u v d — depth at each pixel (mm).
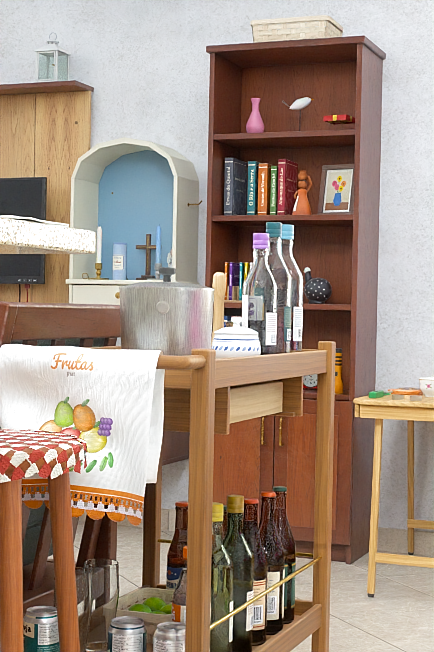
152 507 2734
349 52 4445
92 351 1917
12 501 1674
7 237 1359
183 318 2047
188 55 4875
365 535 4494
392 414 3795
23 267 5005
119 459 1888
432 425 4517
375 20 4591
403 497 4558
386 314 4580
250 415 2287
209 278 4509
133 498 1878
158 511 2745
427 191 4521
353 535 4337
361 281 4355
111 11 5001
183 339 2049
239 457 4443
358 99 4297
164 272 2105
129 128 4973
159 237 4753
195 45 4864
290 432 4370
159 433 1911
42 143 5082
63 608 1868
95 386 1896
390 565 4315
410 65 4542
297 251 4684
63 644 1874
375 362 4571
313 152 4659
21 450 1706
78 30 5058
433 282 4514
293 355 2364
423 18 4524
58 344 2400
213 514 2202
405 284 4553
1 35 5195
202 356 1927
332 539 4317
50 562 2829
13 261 5022
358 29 4616
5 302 2192
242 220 4465
